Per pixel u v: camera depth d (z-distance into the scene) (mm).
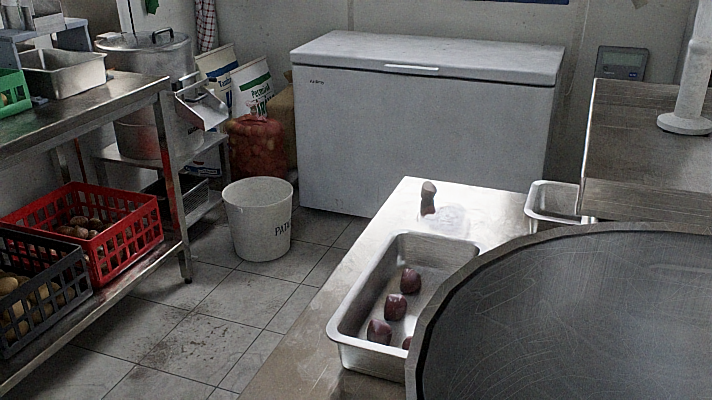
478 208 1290
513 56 2701
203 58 3337
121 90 2096
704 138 830
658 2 2768
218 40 3674
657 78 2904
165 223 2816
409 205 1305
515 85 2525
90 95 2046
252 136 3140
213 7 3401
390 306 939
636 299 339
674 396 338
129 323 2390
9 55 1924
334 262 2775
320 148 2995
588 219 673
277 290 2582
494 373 319
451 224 1227
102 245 2199
